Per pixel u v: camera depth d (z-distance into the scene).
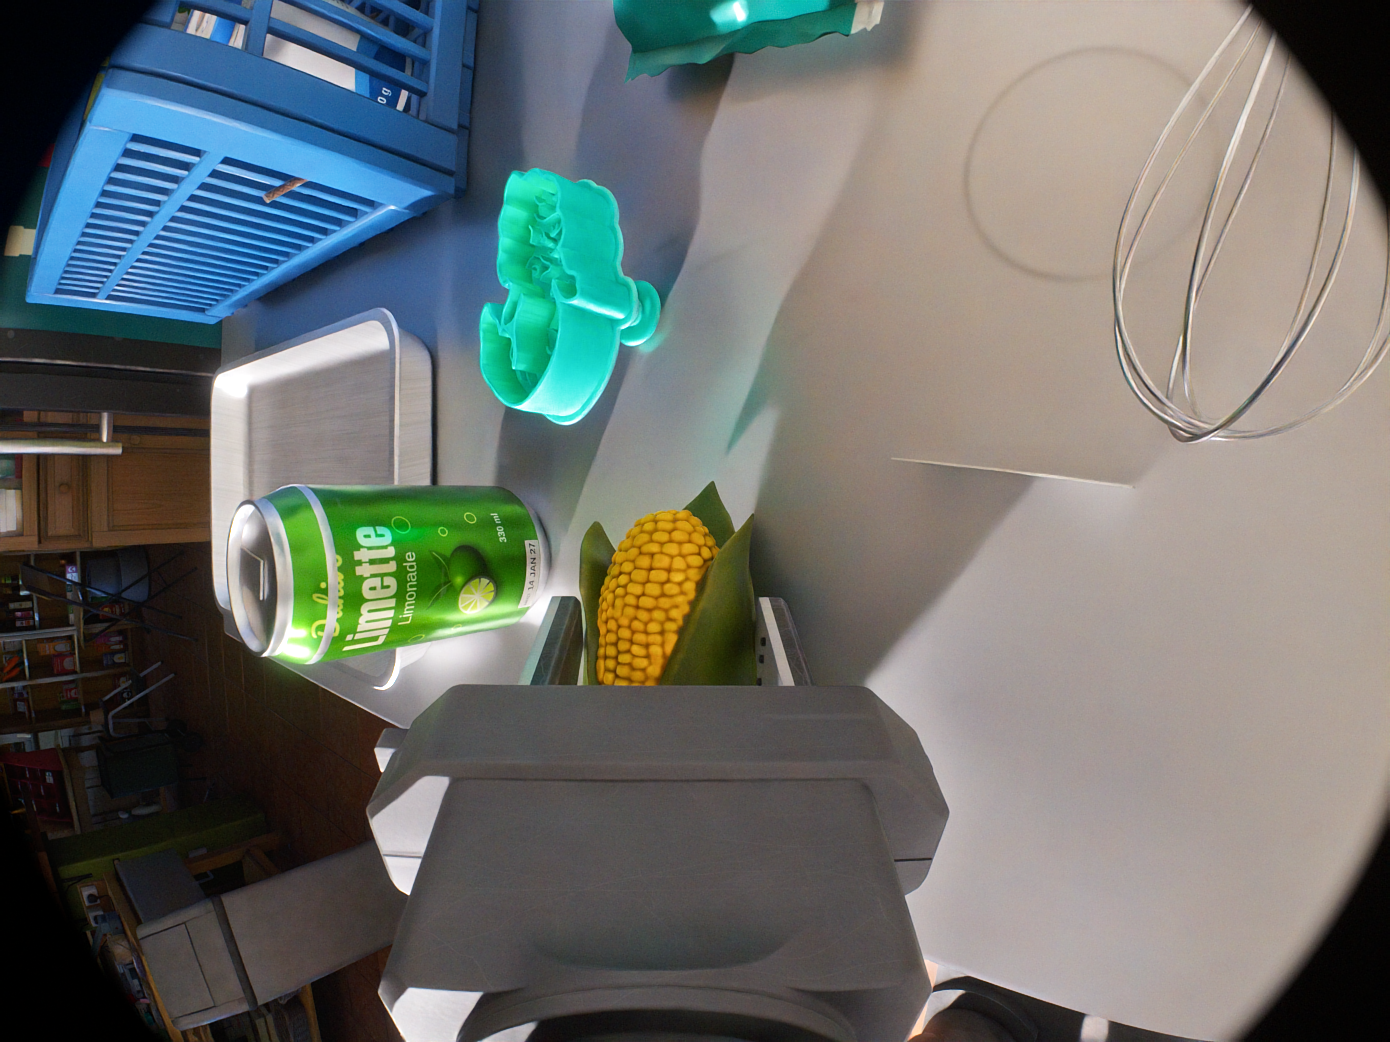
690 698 0.137
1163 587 0.155
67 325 0.758
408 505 0.242
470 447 0.325
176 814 2.935
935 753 0.191
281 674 2.789
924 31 0.184
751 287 0.224
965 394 0.183
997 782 0.180
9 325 0.692
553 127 0.283
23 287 0.700
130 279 0.419
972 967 0.184
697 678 0.186
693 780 0.120
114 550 4.781
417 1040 0.092
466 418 0.327
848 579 0.206
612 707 0.134
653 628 0.187
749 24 0.205
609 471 0.268
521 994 0.083
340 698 2.418
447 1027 0.090
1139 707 0.158
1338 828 0.129
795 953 0.091
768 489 0.223
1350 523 0.130
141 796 3.812
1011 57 0.170
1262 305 0.139
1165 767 0.155
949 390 0.186
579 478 0.279
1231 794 0.145
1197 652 0.150
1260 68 0.097
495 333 0.229
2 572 4.097
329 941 1.866
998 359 0.177
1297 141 0.130
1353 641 0.129
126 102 0.195
